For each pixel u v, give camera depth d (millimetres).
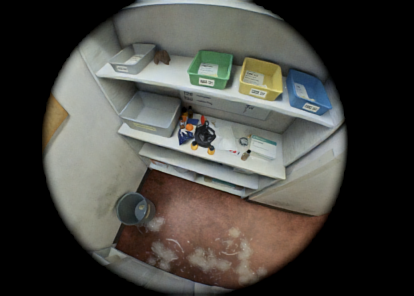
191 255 1290
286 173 878
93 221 929
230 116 1001
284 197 1094
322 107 454
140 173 1533
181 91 925
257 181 1197
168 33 630
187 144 936
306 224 1394
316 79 548
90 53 583
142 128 937
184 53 703
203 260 1265
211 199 1587
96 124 791
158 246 1331
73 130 647
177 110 932
